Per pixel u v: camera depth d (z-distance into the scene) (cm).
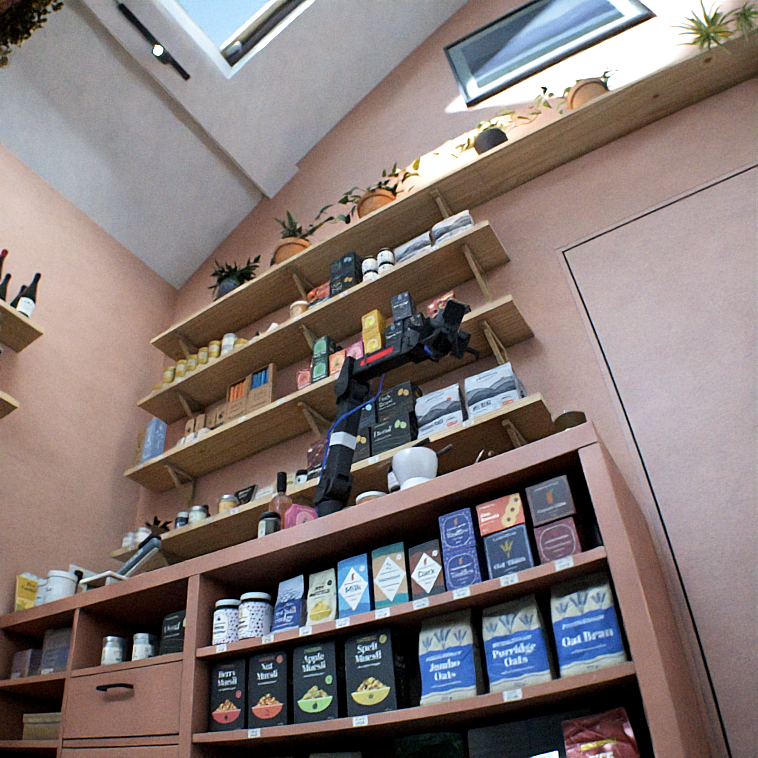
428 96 336.4
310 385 225.6
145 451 268.1
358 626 123.1
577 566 104.6
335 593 136.6
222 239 377.3
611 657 96.5
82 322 294.3
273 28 340.5
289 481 222.6
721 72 211.7
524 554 114.2
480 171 246.8
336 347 244.8
